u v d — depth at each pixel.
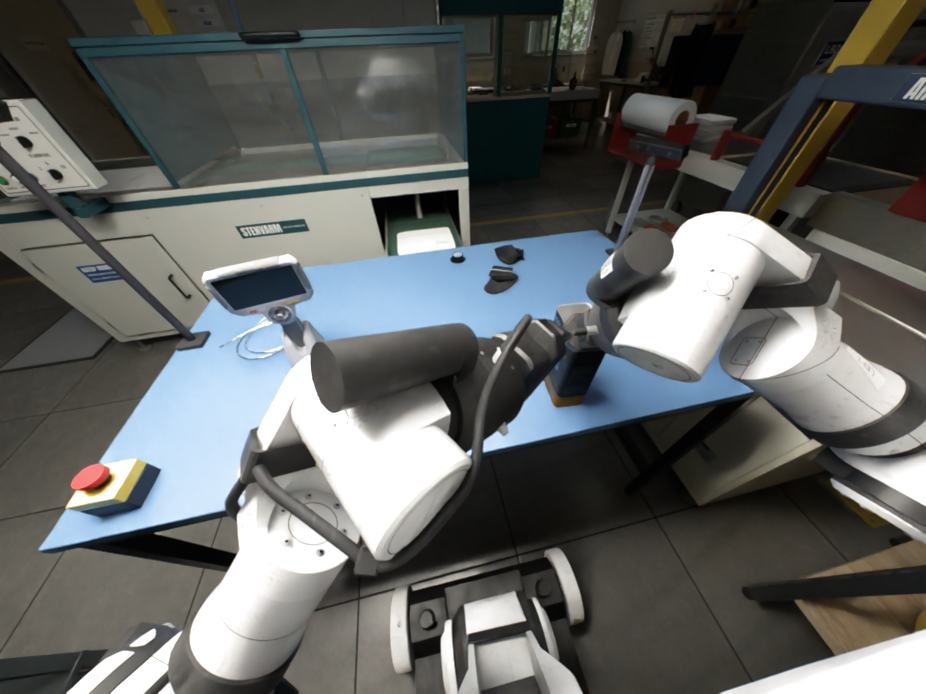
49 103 2.805
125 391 1.695
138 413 0.619
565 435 0.561
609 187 3.894
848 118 1.176
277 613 0.165
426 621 0.787
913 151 2.585
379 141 2.084
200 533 1.170
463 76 1.288
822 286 0.191
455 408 0.190
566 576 0.884
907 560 0.869
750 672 0.867
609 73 6.338
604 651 0.907
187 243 1.528
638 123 1.969
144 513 0.480
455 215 2.147
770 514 1.156
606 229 2.807
